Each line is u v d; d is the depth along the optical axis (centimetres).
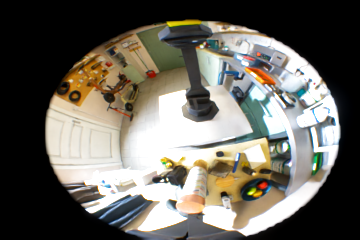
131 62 97.0
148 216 15.4
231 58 45.5
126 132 136.5
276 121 31.2
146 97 155.8
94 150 70.7
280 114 26.3
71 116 31.6
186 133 42.6
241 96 80.4
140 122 137.4
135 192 46.2
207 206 29.6
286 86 27.7
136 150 123.0
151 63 141.9
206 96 31.5
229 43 43.2
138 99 158.7
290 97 19.1
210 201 30.2
